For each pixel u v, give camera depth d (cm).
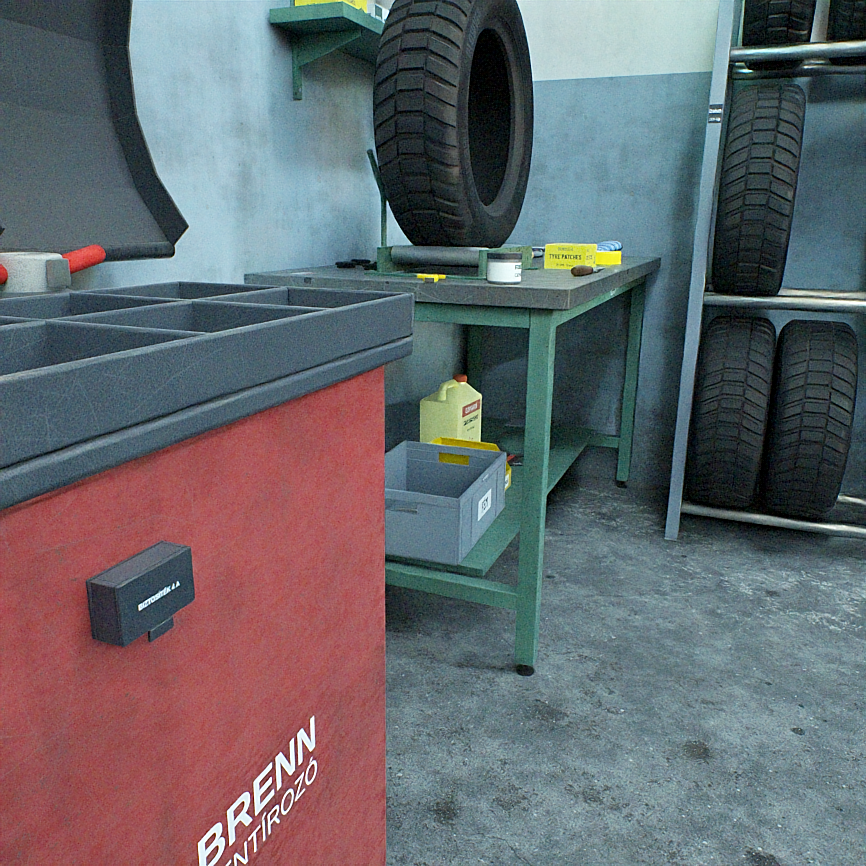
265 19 172.2
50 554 39.4
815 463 220.8
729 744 154.5
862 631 198.1
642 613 205.3
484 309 158.6
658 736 156.5
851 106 250.1
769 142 207.6
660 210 279.8
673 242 280.8
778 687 173.4
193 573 46.7
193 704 51.9
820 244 263.1
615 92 275.9
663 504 284.3
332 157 205.4
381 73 154.7
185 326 64.0
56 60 118.8
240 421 53.3
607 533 257.3
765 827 133.4
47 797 41.1
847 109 250.7
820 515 237.1
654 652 186.8
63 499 39.8
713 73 215.2
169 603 44.9
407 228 173.1
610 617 203.0
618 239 287.9
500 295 153.3
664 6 263.4
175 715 50.3
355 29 176.2
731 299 231.4
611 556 239.9
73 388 37.1
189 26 150.5
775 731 158.5
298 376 55.9
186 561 45.9
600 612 205.6
